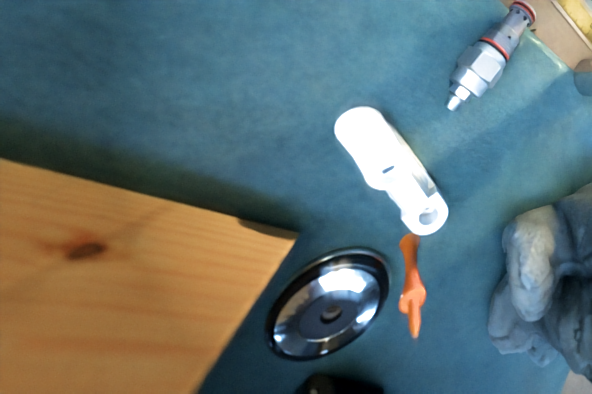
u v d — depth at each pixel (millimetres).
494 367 201
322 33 132
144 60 102
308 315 123
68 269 70
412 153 154
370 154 130
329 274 129
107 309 67
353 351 147
